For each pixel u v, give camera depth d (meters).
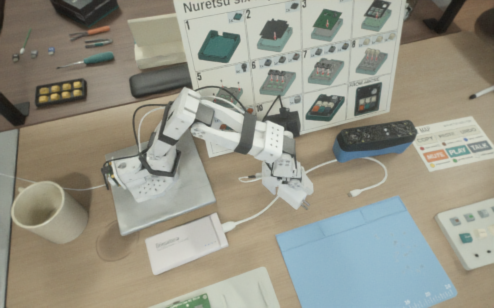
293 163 0.535
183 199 0.599
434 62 0.814
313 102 0.644
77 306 0.516
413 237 0.577
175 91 0.783
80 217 0.561
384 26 0.597
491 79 0.785
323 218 0.596
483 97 0.755
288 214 0.600
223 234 0.564
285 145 0.466
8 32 0.891
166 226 0.586
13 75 0.806
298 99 0.630
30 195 0.533
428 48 0.842
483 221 0.583
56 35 0.886
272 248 0.567
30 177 0.636
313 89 0.628
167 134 0.438
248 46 0.548
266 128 0.459
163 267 0.534
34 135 0.688
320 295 0.525
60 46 0.863
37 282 0.534
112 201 0.611
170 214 0.584
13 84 0.791
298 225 0.589
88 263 0.551
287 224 0.590
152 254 0.545
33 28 0.901
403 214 0.599
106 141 0.681
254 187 0.628
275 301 0.519
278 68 0.584
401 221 0.592
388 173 0.647
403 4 0.584
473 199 0.619
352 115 0.688
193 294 0.524
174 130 0.427
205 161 0.658
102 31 0.890
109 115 0.718
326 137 0.691
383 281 0.537
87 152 0.667
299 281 0.536
